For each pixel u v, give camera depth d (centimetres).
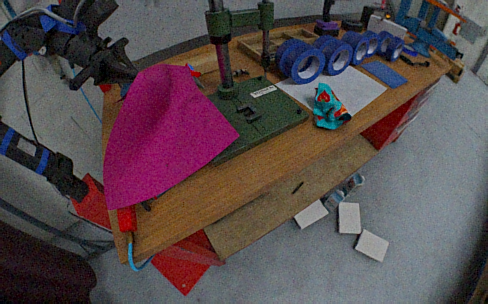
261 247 112.9
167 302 90.5
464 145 162.0
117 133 27.7
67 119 67.3
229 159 40.7
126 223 29.9
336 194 109.5
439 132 171.3
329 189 113.2
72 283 55.5
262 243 114.3
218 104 48.0
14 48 9.3
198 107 46.1
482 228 105.5
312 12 85.8
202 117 44.2
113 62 22.0
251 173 39.4
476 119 194.9
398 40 62.1
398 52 69.8
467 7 229.0
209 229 99.6
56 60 42.8
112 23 43.1
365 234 110.9
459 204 122.2
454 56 66.3
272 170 39.8
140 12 46.8
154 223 32.9
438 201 125.7
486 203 118.9
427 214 120.3
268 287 99.2
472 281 81.3
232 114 45.8
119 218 30.3
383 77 61.5
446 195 128.2
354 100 53.2
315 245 113.2
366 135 133.0
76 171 89.5
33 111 48.9
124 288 91.3
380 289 94.2
